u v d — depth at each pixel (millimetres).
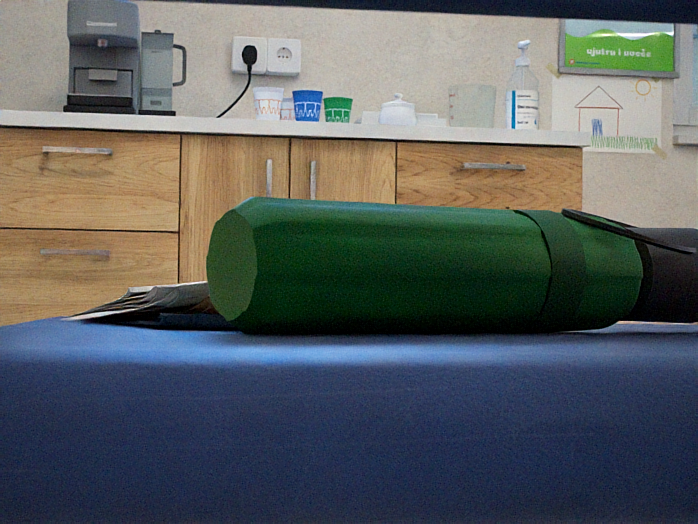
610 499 303
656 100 3178
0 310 2483
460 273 461
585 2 303
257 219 426
